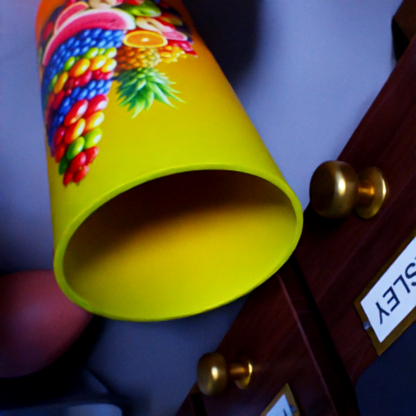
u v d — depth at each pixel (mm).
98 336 437
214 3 265
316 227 263
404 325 215
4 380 388
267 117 331
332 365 267
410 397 79
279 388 288
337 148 375
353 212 242
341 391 260
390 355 86
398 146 221
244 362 311
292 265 299
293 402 275
